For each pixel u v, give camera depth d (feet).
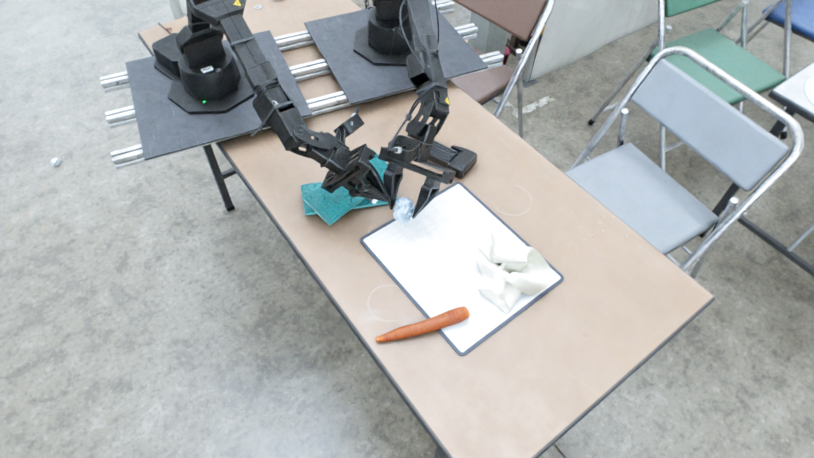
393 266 3.408
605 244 3.573
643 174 5.153
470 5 5.874
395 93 4.475
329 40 4.739
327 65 4.557
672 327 3.201
